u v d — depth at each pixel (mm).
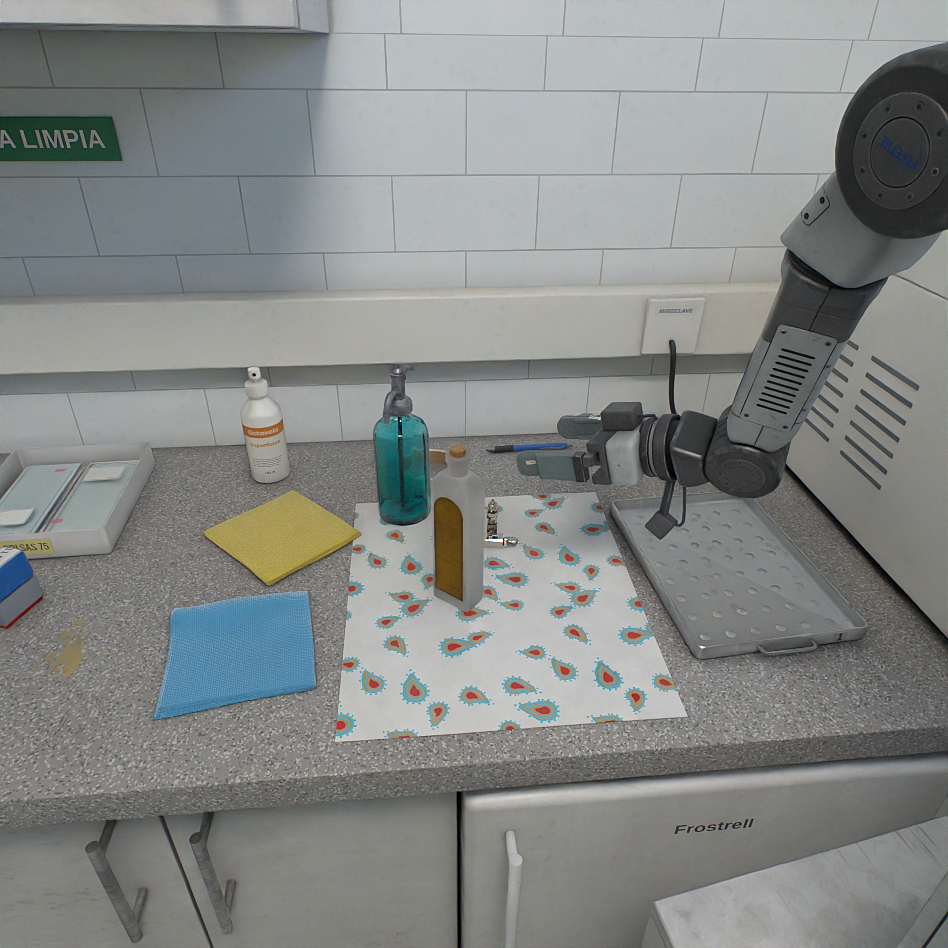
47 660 728
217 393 1069
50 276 955
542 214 975
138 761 628
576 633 769
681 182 971
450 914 843
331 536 901
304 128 891
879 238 441
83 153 879
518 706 684
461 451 704
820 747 669
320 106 879
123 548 891
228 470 1055
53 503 948
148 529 926
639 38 874
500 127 912
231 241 954
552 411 1142
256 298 962
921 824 620
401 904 820
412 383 1092
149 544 898
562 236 994
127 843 708
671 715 677
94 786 607
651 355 1058
